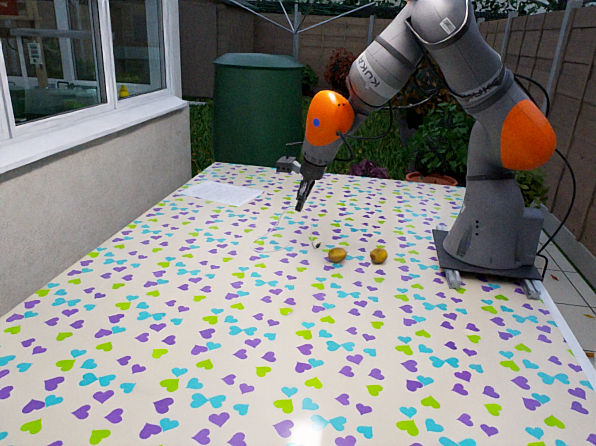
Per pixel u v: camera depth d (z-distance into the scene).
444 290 1.263
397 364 0.966
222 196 1.878
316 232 1.588
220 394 0.861
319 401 0.857
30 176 1.491
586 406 0.874
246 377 0.907
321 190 2.017
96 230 1.914
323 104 1.236
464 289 1.273
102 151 1.892
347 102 1.252
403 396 0.880
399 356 0.991
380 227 1.659
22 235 1.485
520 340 1.064
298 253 1.430
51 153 1.514
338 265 1.369
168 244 1.442
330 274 1.316
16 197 1.439
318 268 1.346
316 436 0.781
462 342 1.047
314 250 1.456
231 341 1.010
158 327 1.043
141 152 2.227
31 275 1.548
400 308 1.168
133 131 2.126
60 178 1.644
